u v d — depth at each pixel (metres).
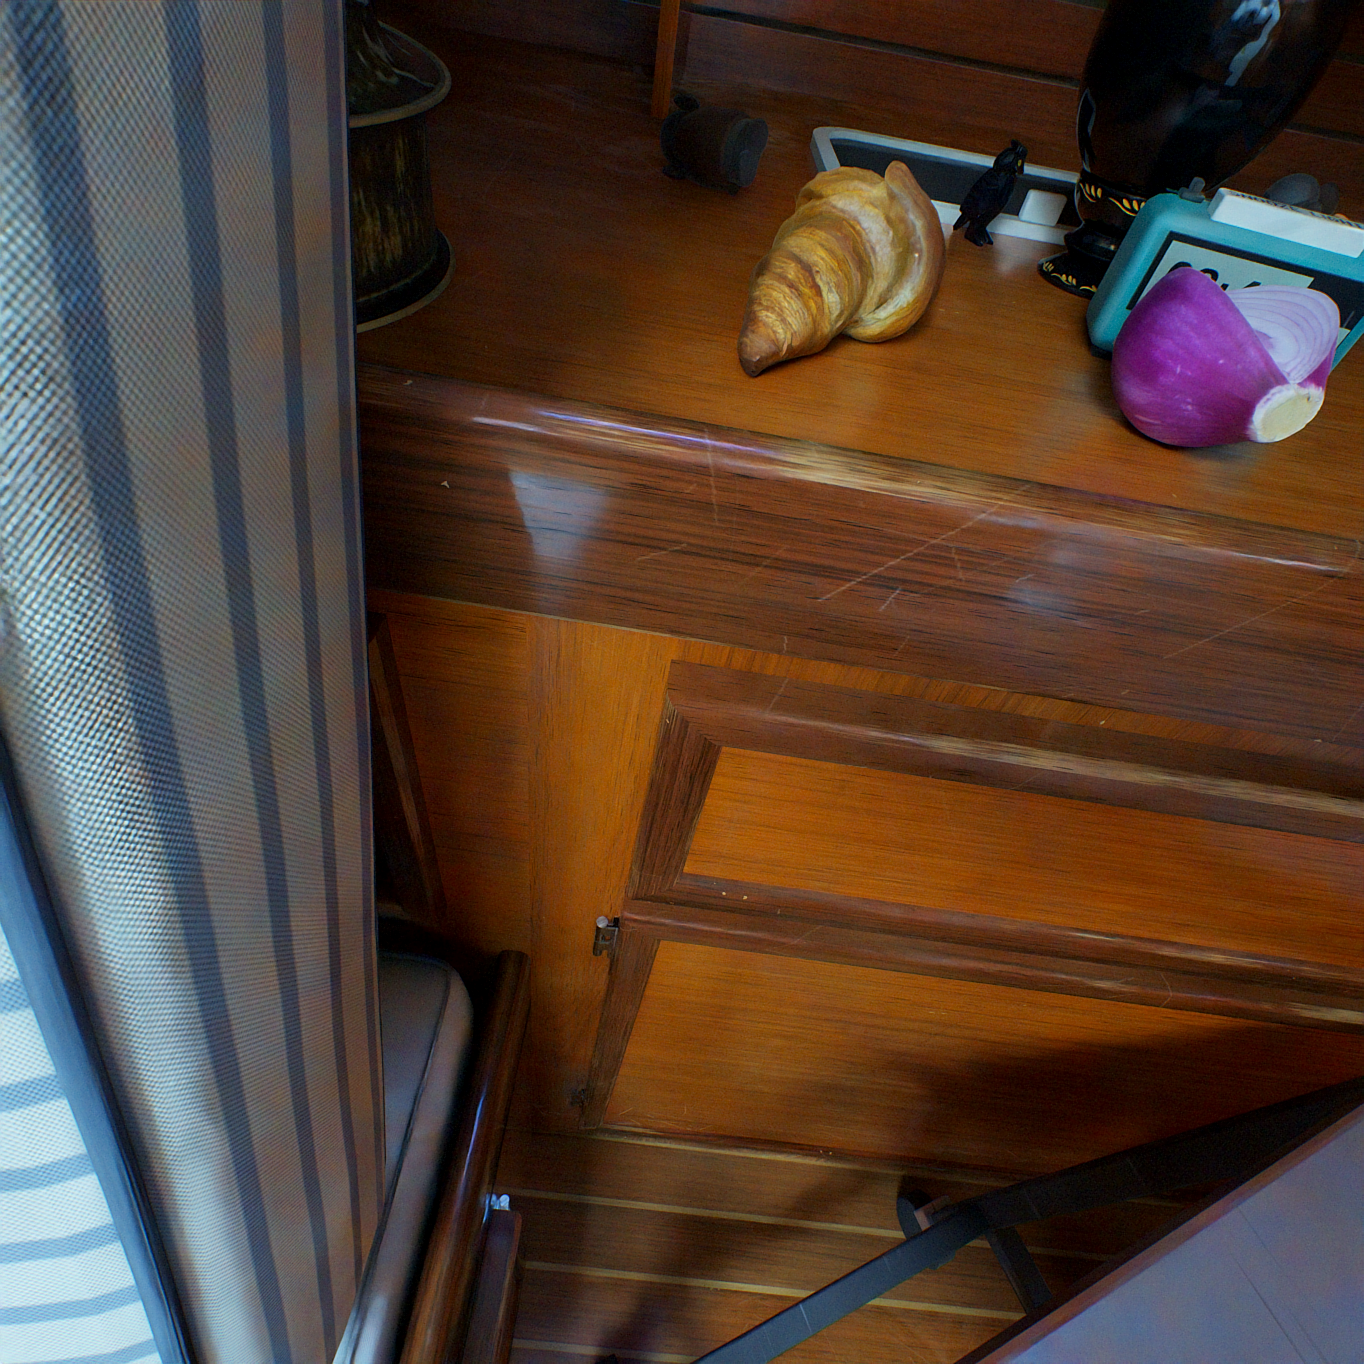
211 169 0.097
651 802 0.288
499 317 0.290
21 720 0.089
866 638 0.216
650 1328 0.761
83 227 0.080
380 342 0.264
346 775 0.178
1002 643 0.214
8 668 0.086
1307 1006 0.394
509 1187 0.609
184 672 0.111
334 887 0.182
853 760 0.257
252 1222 0.167
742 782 0.284
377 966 0.251
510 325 0.287
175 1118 0.133
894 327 0.315
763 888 0.343
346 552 0.161
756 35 0.635
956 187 0.510
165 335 0.095
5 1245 0.129
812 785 0.282
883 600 0.205
